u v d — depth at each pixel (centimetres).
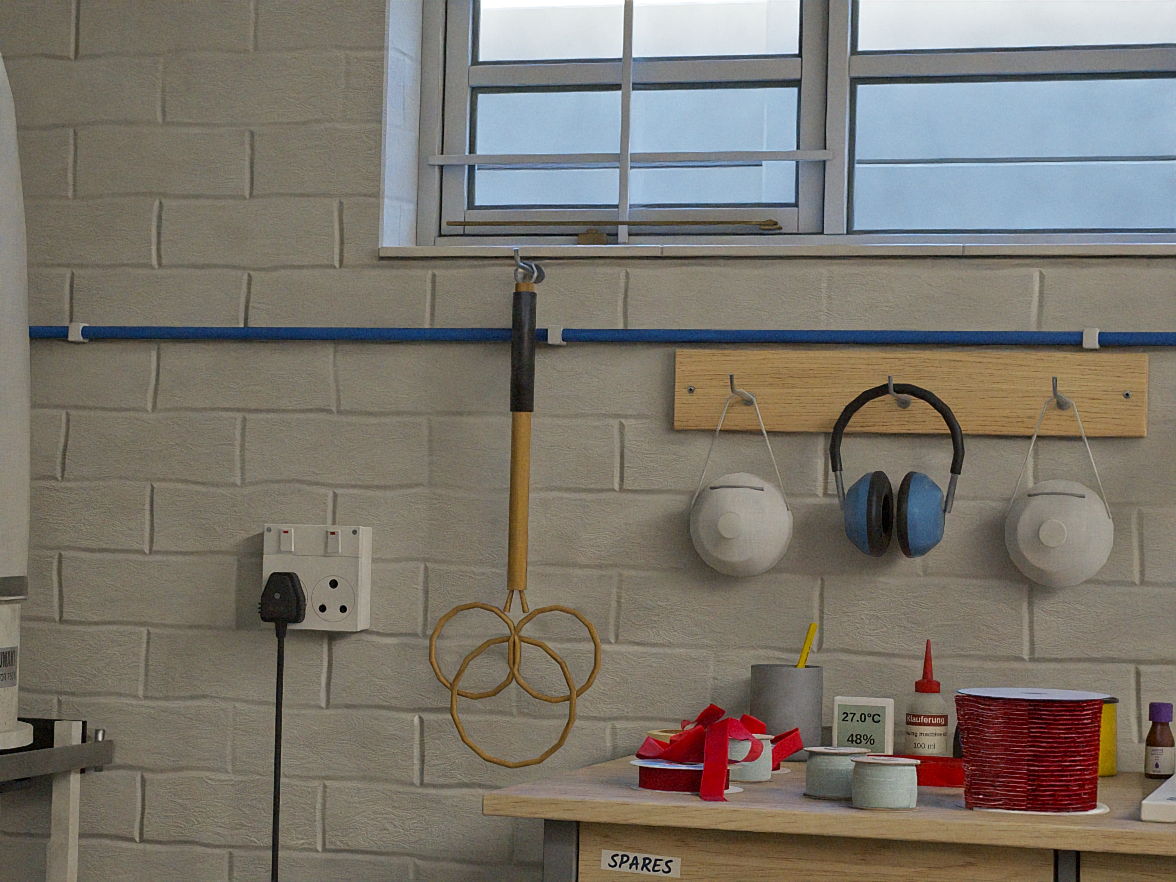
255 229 332.4
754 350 312.5
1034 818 247.4
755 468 313.7
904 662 308.1
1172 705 292.1
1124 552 301.6
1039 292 305.2
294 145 331.3
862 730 300.5
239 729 330.7
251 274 332.3
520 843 320.2
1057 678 303.2
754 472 313.8
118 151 338.0
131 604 335.4
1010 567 305.1
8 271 317.4
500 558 322.1
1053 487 297.9
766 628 312.7
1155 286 301.6
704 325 316.0
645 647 316.7
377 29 328.8
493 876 321.0
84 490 337.7
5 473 315.8
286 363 330.6
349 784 326.5
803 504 312.0
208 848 331.3
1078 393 301.8
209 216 334.2
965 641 306.2
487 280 323.7
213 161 334.3
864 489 300.8
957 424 301.5
